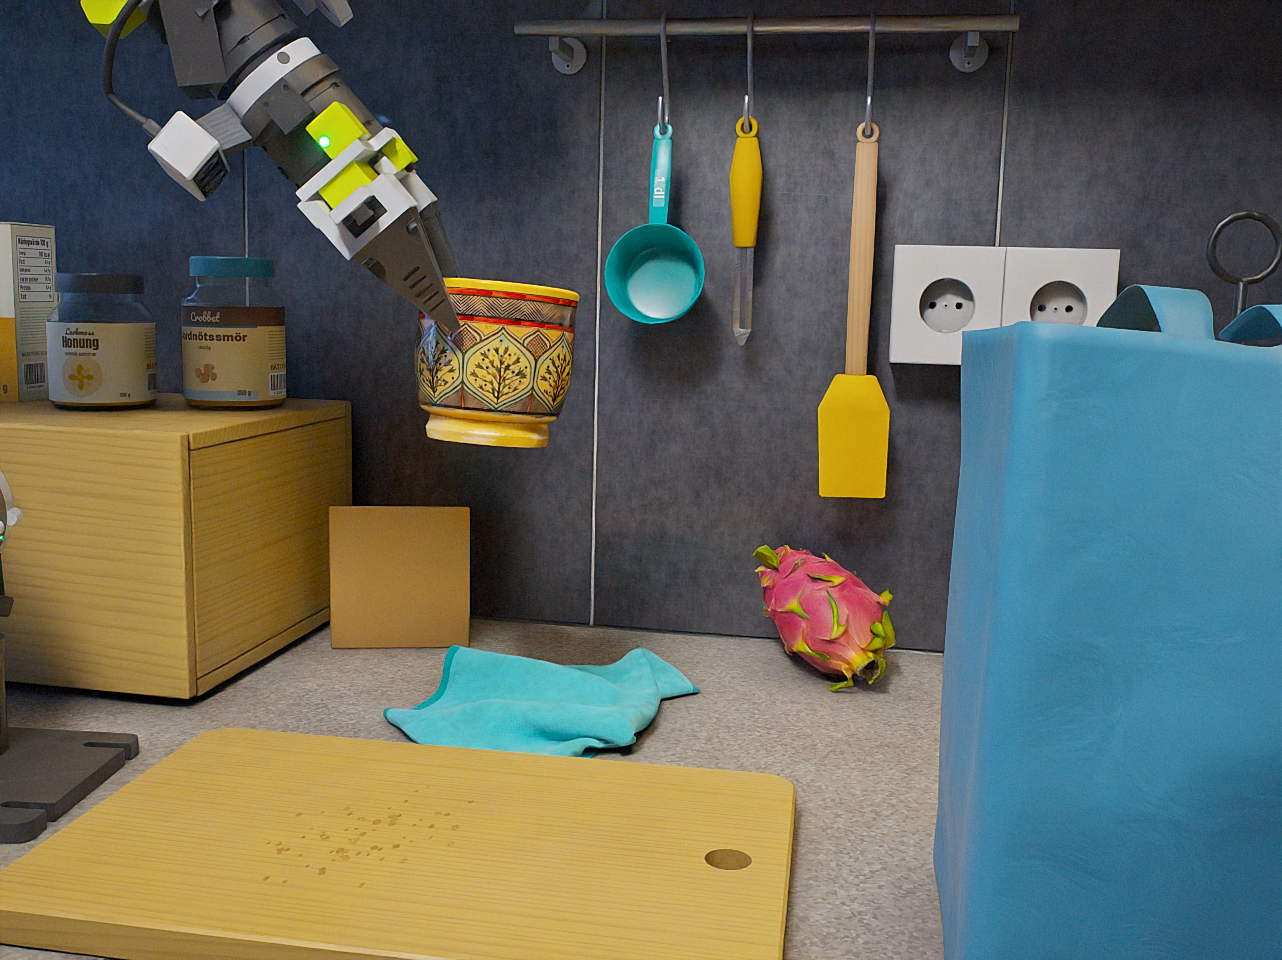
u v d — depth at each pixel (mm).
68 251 1068
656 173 908
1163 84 882
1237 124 876
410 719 759
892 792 697
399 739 759
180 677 793
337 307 1028
